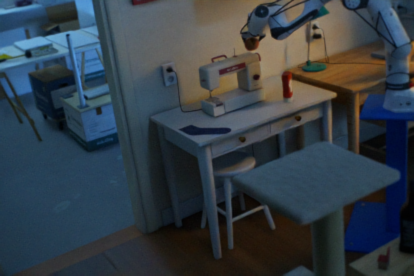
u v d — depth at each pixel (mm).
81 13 5869
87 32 5772
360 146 4405
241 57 3300
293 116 3316
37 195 4319
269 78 3785
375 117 2961
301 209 1405
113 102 3382
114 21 3144
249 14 3092
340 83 3502
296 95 3436
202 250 3409
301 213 1390
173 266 3300
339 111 4260
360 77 3556
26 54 5081
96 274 3321
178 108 3480
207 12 3449
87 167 4663
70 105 4951
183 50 3435
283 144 3939
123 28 3199
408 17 4093
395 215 3270
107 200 4114
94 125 4899
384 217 3469
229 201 3333
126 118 3354
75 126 5057
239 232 3535
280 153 3957
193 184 3746
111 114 4950
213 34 3513
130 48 3254
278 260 3231
